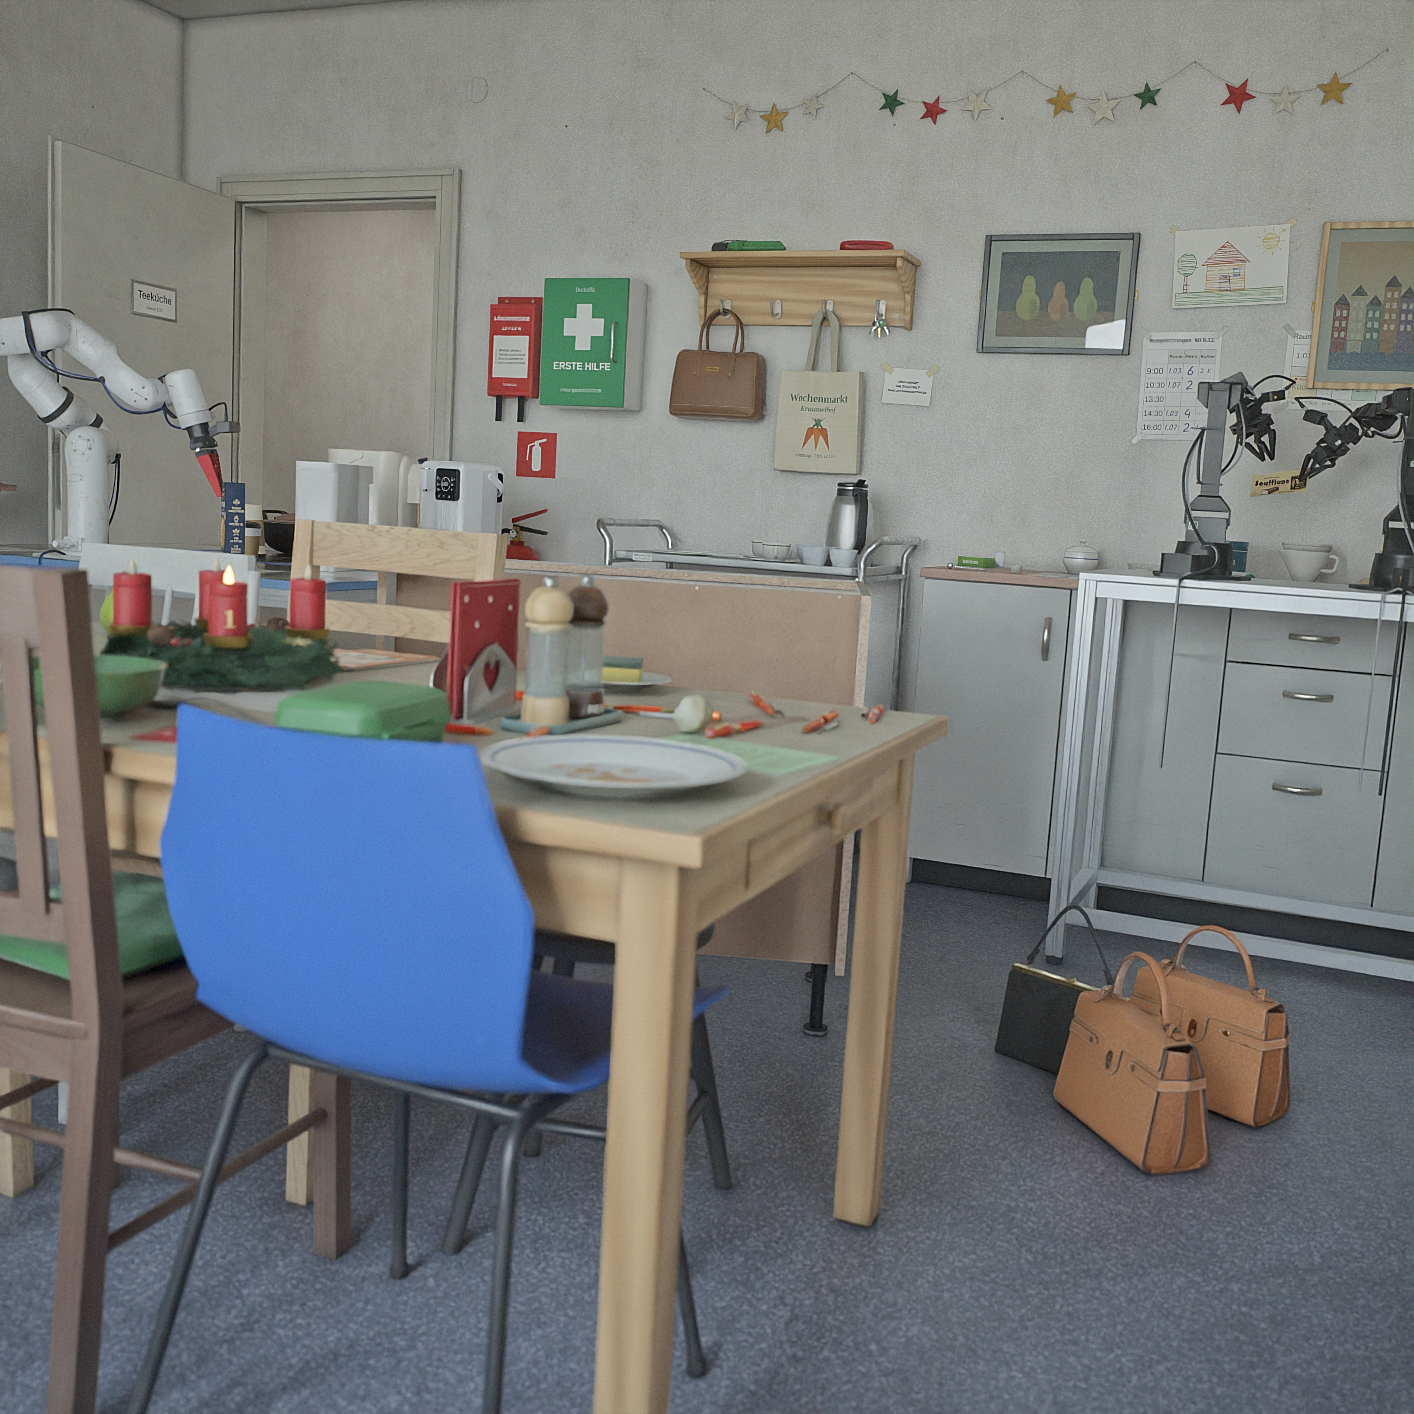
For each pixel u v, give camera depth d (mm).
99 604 4695
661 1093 1293
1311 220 3880
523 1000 1267
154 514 4902
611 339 4497
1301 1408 1708
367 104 4948
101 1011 1470
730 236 4502
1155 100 3998
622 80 4587
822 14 4324
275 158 5111
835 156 4352
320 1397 1620
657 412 4655
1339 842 3577
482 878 1243
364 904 1281
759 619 2666
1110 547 4162
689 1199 2131
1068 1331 1841
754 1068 2641
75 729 1399
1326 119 3842
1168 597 3183
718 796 1391
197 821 1362
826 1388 1692
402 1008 1297
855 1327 1822
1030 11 4099
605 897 1304
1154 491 4101
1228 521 3329
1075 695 3286
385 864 1264
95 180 4501
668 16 4508
